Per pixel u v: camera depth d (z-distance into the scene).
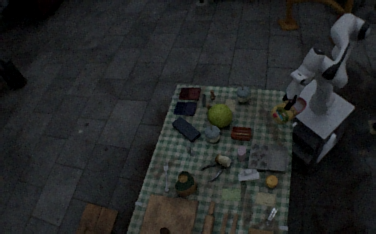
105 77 3.283
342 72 1.452
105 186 2.351
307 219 1.861
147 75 3.152
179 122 1.693
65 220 2.199
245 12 3.614
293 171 2.121
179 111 1.766
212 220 1.273
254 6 3.677
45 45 4.159
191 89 1.882
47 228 2.173
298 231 1.822
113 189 2.319
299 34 3.141
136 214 1.399
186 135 1.624
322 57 1.202
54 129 2.907
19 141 2.903
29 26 4.841
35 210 2.304
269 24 3.360
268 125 1.592
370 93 2.423
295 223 1.864
